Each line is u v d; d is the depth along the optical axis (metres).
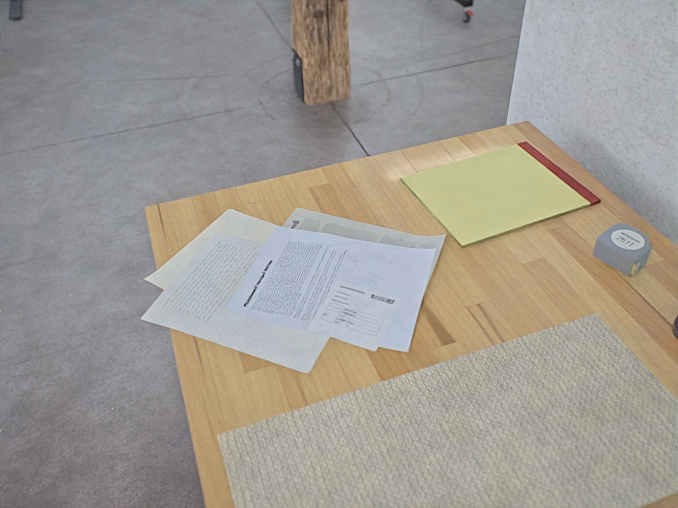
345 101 3.305
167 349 2.094
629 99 1.181
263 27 4.059
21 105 3.380
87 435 1.863
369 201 1.162
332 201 1.166
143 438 1.848
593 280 0.991
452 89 3.362
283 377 0.871
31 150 3.043
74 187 2.804
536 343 0.897
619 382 0.844
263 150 2.980
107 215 2.646
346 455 0.776
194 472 1.762
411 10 4.185
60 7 4.416
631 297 0.962
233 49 3.826
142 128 3.166
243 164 2.897
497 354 0.885
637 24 1.120
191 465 1.778
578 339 0.900
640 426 0.794
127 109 3.315
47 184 2.828
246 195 1.189
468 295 0.976
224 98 3.372
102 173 2.879
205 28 4.075
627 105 1.189
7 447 1.844
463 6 3.921
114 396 1.962
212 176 2.834
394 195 1.173
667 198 1.152
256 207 1.160
